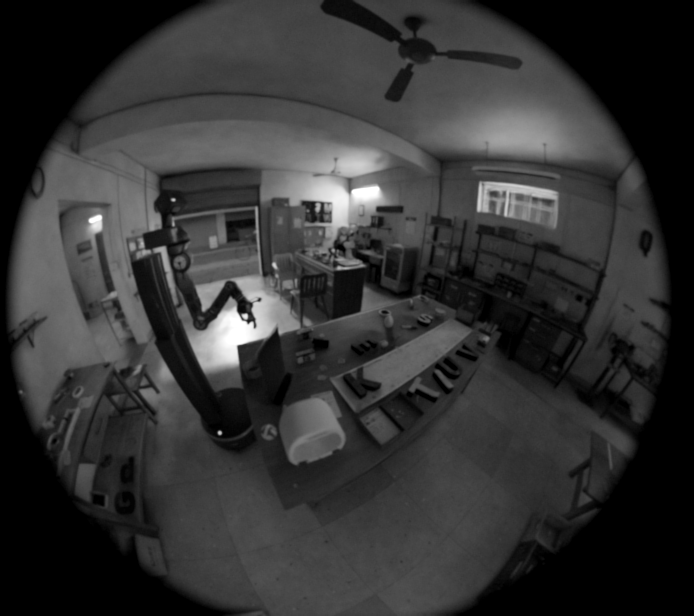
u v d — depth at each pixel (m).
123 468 0.417
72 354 0.488
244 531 0.510
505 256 2.074
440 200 3.045
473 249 2.561
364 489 0.883
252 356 1.022
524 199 2.596
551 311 1.637
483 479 0.767
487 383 1.691
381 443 0.587
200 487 0.693
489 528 0.396
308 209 5.004
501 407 1.349
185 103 0.733
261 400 0.752
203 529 0.420
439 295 3.130
